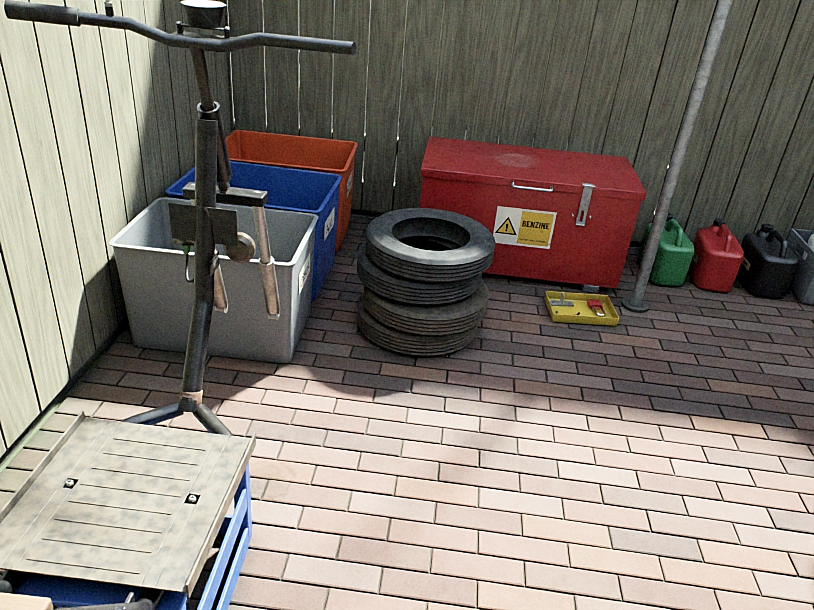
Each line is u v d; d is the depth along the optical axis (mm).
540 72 2768
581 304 2606
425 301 2125
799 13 2576
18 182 1606
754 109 2759
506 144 2927
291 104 2934
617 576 1556
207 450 1319
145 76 2165
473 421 1969
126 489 1219
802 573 1602
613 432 1979
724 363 2340
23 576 1093
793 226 2982
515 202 2547
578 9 2639
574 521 1684
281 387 2032
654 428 2010
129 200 2154
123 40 2006
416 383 2102
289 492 1681
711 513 1739
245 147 2971
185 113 2508
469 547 1583
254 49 2837
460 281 2139
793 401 2190
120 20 1247
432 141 2799
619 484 1798
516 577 1523
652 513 1720
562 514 1701
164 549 1119
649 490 1794
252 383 2038
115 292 2135
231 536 1363
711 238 2807
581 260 2637
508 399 2070
